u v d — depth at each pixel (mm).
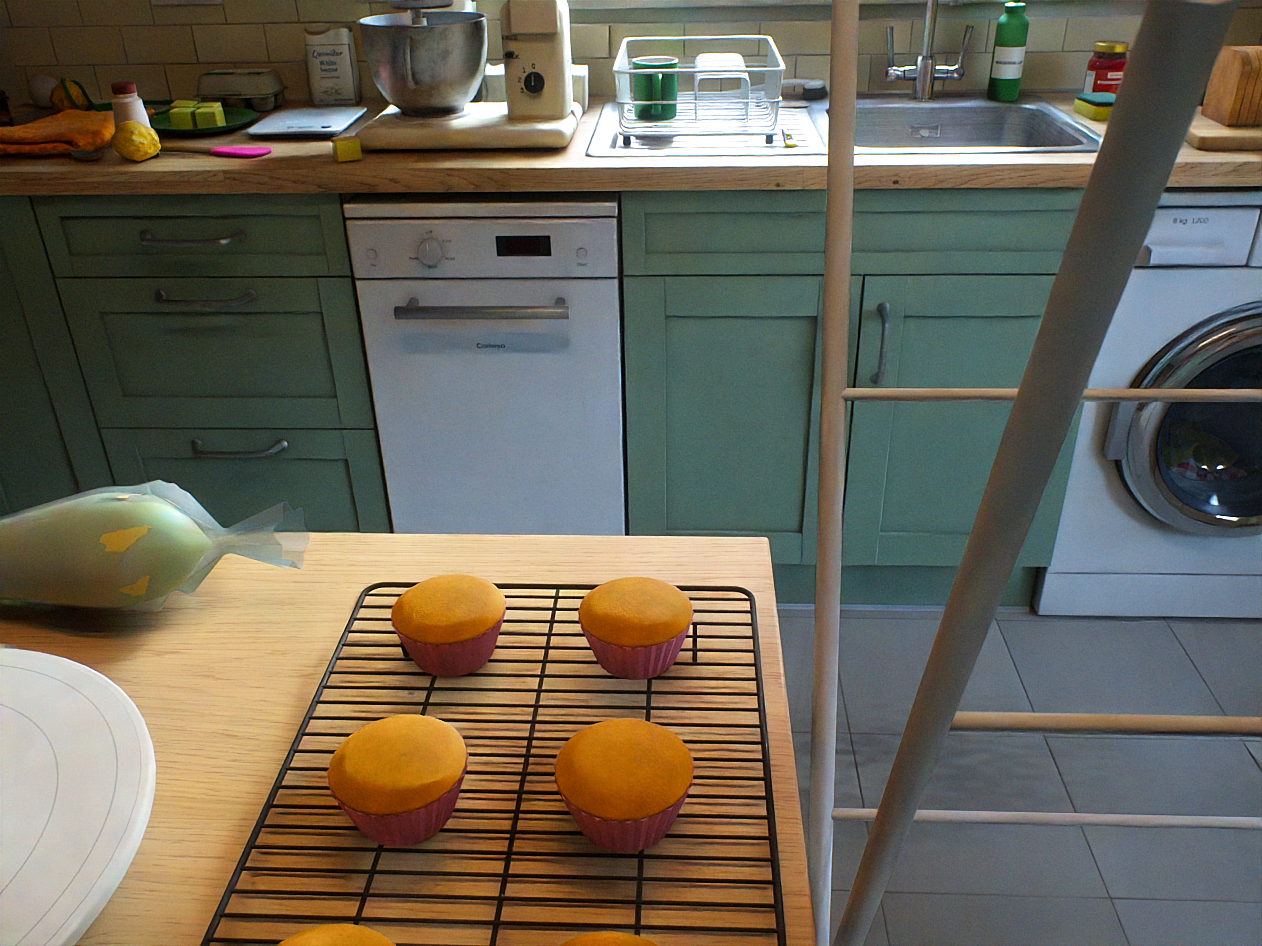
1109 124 189
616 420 1894
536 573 749
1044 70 2137
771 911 501
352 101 2131
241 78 2092
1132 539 2011
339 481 2008
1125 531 2003
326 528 2061
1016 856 1615
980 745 1821
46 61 2223
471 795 569
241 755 598
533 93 1766
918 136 2063
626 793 489
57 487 2045
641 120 1991
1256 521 1929
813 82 2088
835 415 583
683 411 1901
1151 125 182
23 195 1758
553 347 1831
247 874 526
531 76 1750
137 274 1816
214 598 731
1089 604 2090
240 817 558
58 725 517
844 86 554
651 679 622
